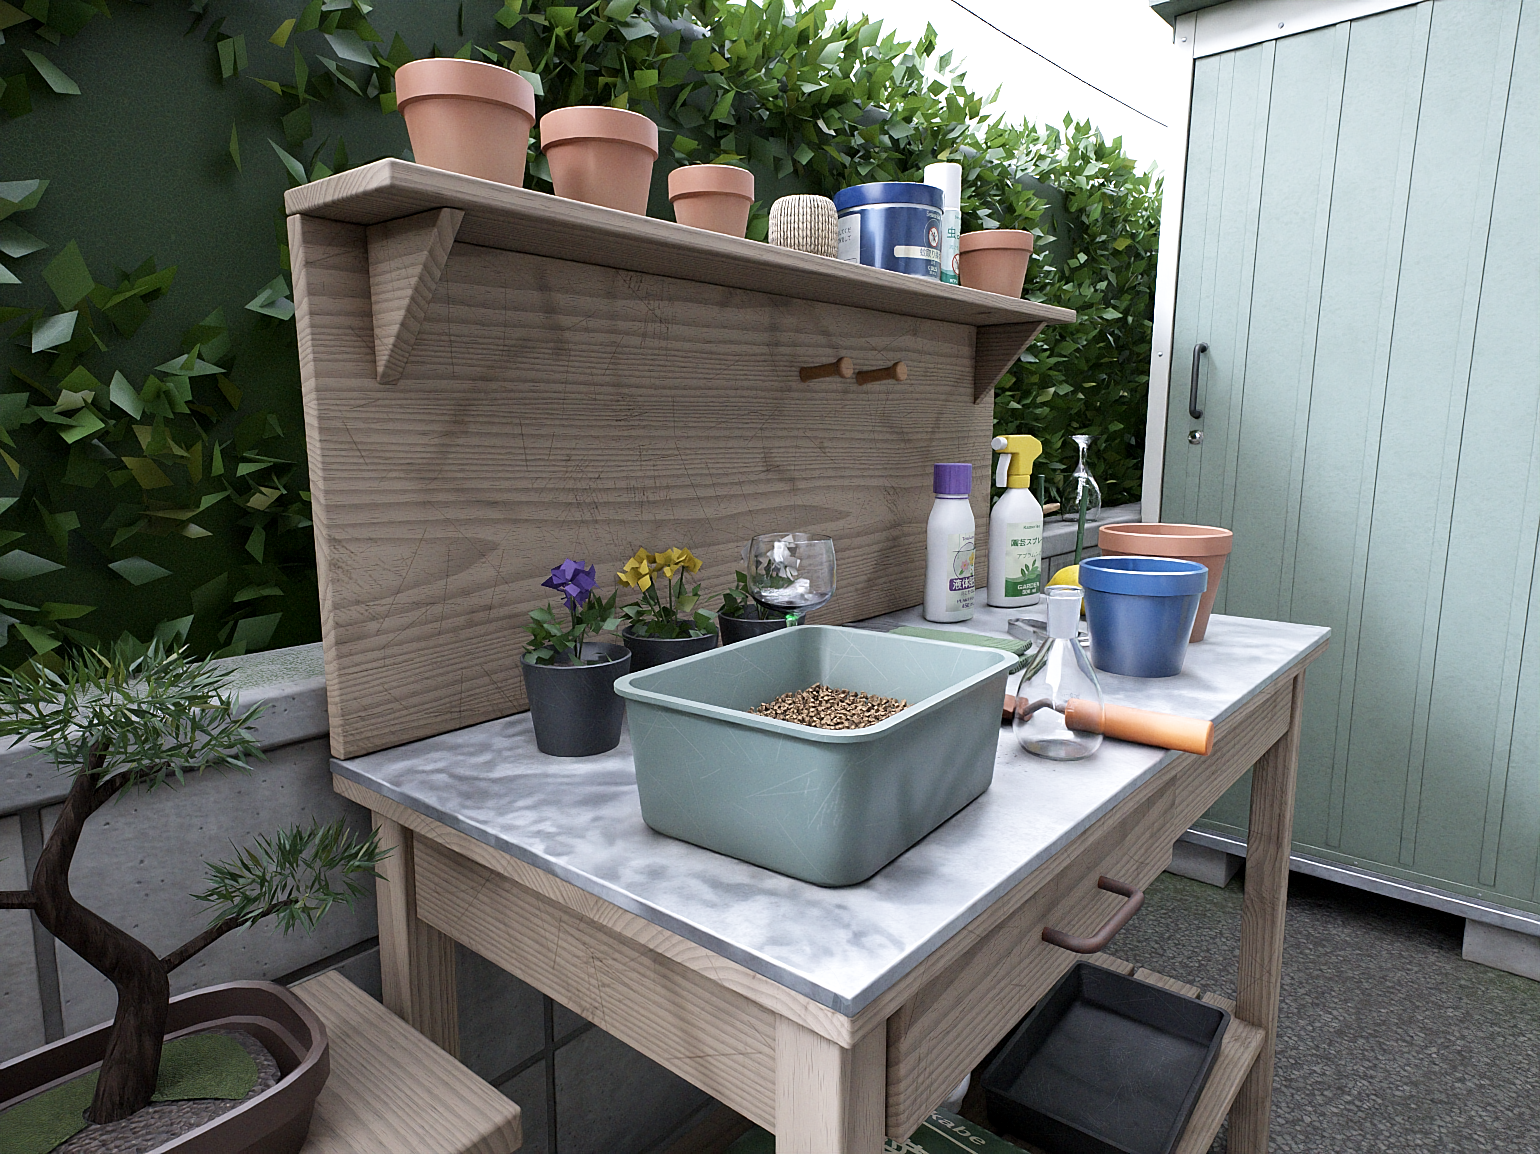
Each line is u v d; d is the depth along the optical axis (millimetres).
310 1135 620
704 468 1059
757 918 530
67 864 536
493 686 878
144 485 799
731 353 1073
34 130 765
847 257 1147
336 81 931
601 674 774
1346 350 1910
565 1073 1035
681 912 537
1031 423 2005
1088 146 2148
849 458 1267
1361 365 1897
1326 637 1270
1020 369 2090
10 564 761
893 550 1373
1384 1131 1473
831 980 472
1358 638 1955
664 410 1004
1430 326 1822
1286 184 1941
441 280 798
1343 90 1865
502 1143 632
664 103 1244
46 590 798
